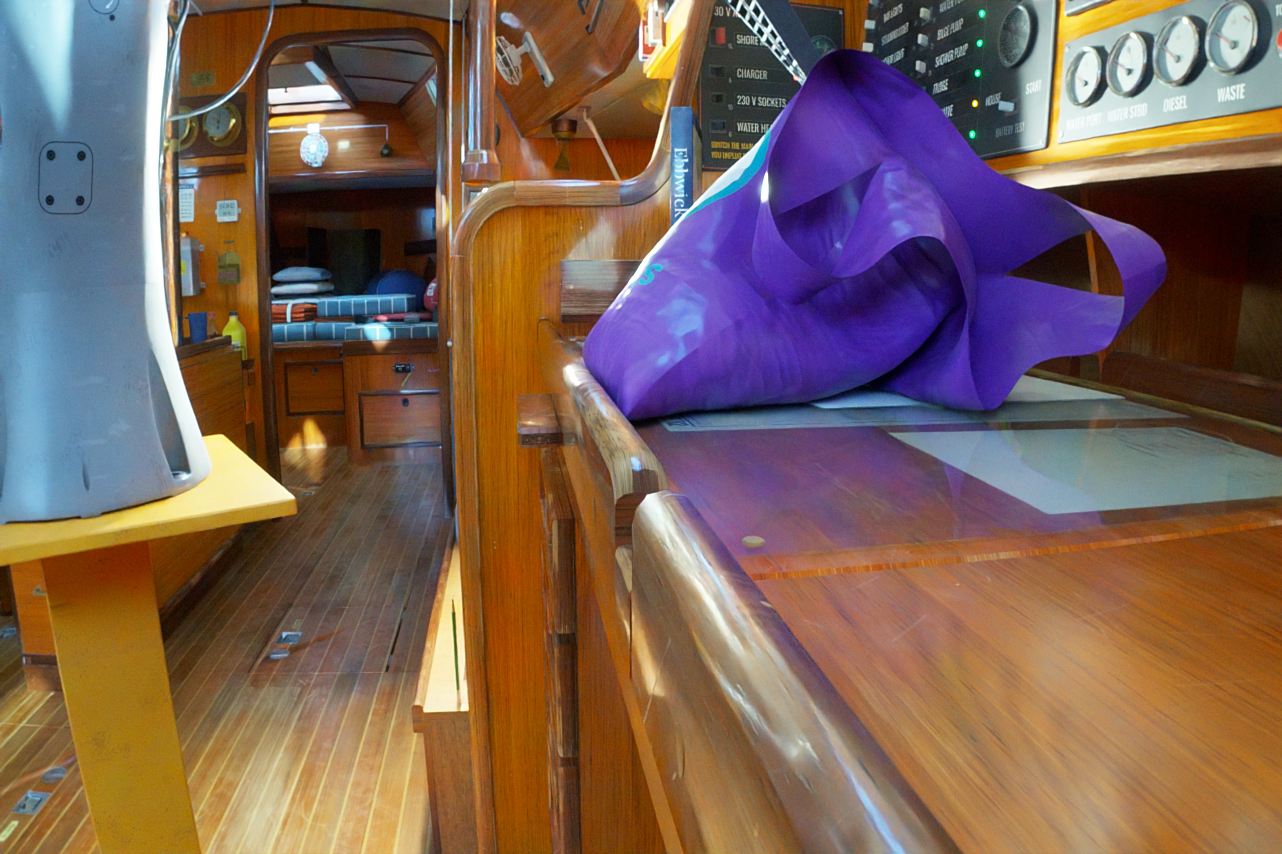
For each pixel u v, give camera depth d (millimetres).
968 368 475
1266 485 333
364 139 4658
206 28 2957
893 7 1014
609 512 287
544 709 1237
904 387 564
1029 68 708
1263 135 426
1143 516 293
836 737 106
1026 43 703
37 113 501
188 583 2228
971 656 187
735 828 123
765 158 558
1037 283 526
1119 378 678
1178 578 227
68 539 507
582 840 771
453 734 1246
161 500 604
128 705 644
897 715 163
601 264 1103
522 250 1119
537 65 2584
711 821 139
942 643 195
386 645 2234
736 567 173
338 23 3043
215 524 579
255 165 3082
